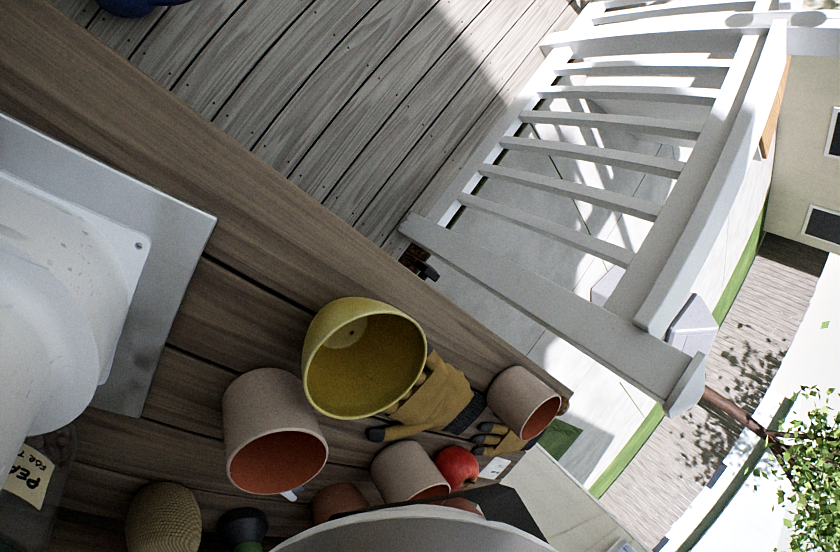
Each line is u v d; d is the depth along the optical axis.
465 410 0.426
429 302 0.343
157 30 0.685
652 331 0.538
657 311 0.515
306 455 0.265
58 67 0.136
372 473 0.385
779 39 0.509
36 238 0.116
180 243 0.204
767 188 5.213
